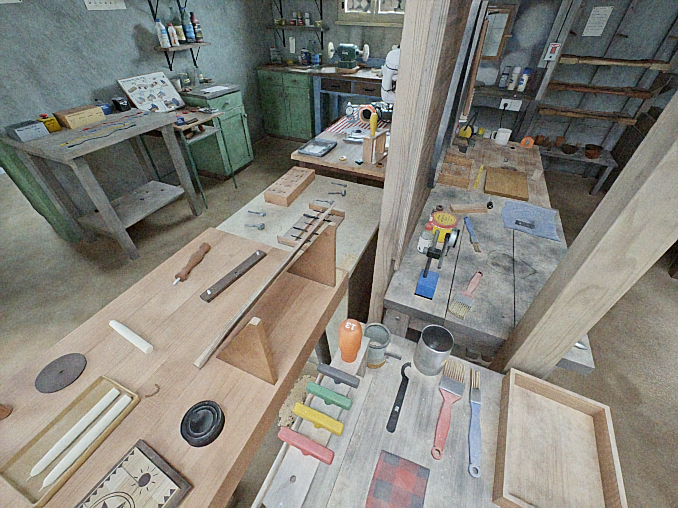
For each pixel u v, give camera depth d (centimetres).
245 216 126.4
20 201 286.2
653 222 41.6
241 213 128.1
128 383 69.6
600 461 57.5
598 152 293.0
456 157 167.8
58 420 62.6
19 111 189.2
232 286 93.2
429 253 81.4
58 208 222.0
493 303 87.8
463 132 197.2
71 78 208.4
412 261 101.5
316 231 116.9
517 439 60.7
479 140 203.1
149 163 277.3
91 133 188.9
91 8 207.9
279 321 83.3
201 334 79.8
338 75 321.1
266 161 361.6
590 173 337.2
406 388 68.8
